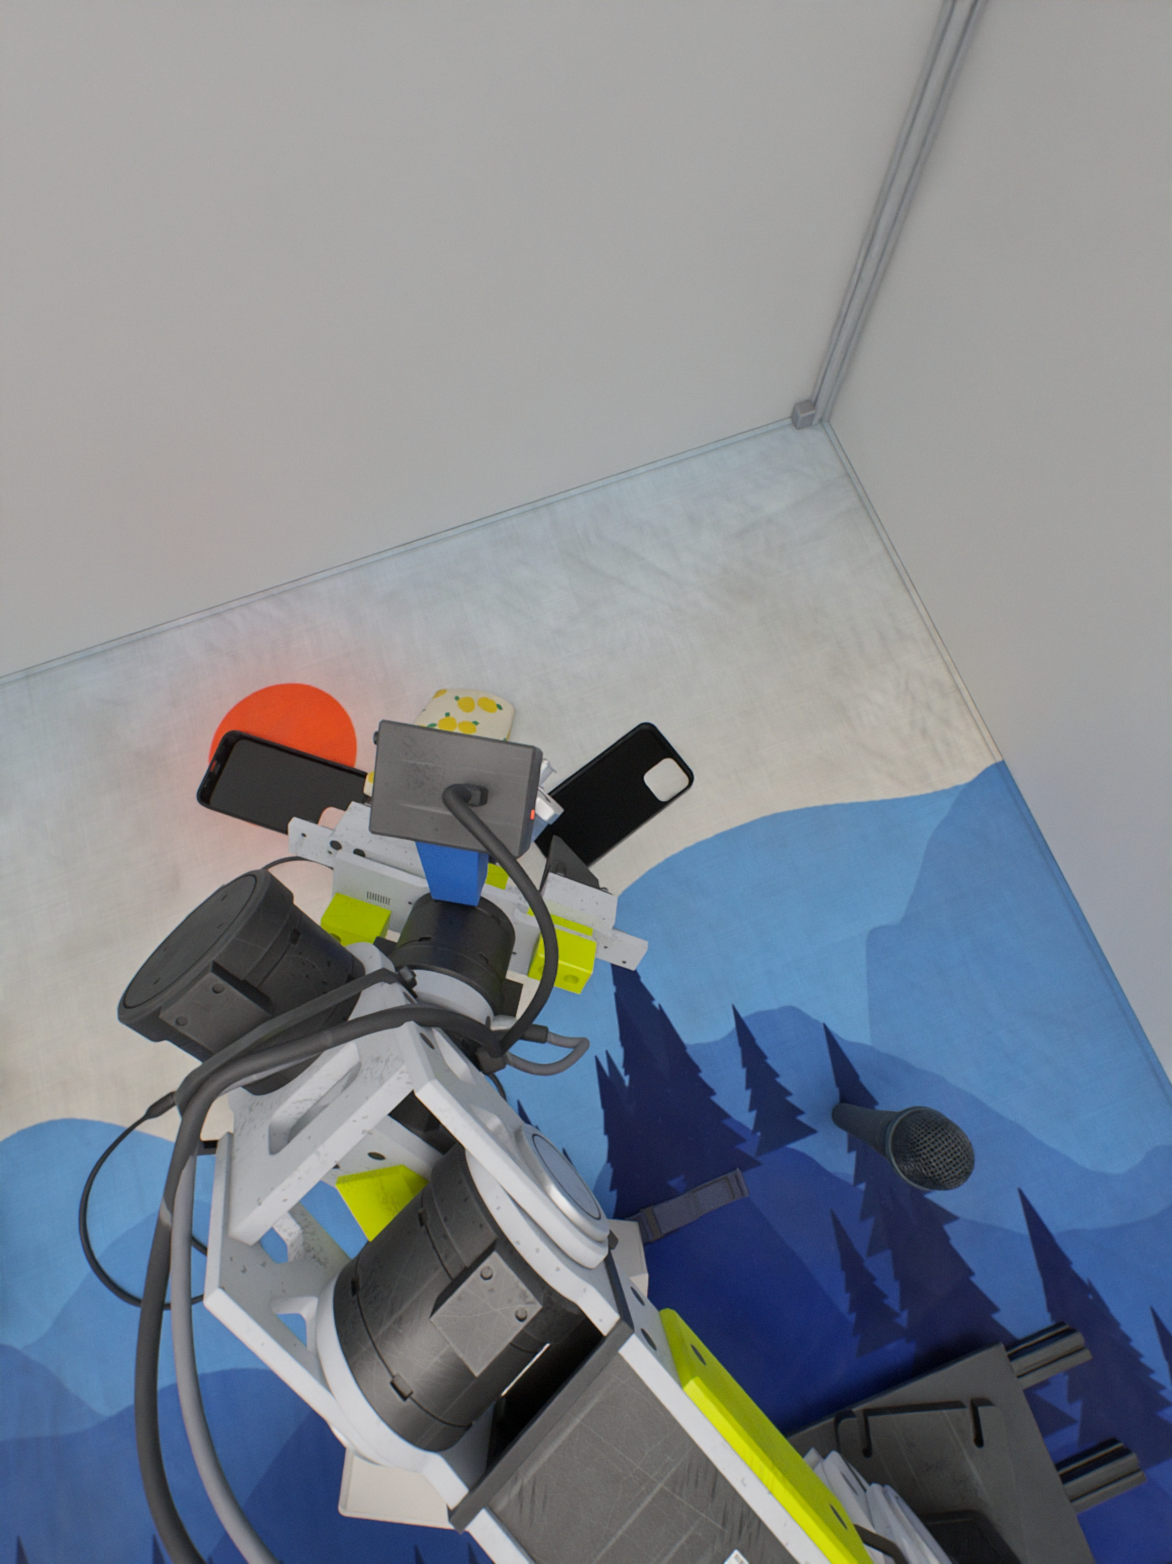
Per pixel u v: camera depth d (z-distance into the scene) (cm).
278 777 62.2
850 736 62.8
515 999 30.1
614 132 42.4
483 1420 19.1
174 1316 17.9
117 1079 56.7
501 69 37.9
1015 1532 45.9
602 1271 19.1
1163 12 33.7
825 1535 16.9
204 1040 18.1
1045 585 51.4
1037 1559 46.4
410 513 64.5
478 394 55.6
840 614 65.6
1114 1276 52.5
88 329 42.1
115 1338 52.4
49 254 38.2
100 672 65.1
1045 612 52.2
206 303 43.1
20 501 50.3
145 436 49.2
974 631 60.2
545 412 59.5
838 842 60.5
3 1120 56.0
